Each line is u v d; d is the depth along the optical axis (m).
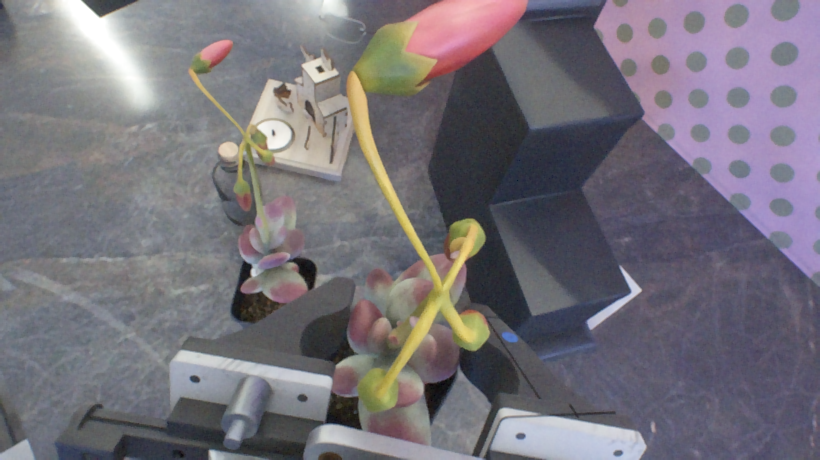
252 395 0.121
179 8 0.595
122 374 0.395
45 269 0.425
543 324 0.390
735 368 0.482
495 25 0.066
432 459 0.116
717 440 0.445
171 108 0.525
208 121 0.524
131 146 0.495
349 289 0.193
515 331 0.385
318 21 0.622
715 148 0.568
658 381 0.463
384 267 0.475
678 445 0.438
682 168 0.598
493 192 0.375
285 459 0.127
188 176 0.489
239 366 0.128
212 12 0.601
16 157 0.470
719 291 0.522
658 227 0.550
